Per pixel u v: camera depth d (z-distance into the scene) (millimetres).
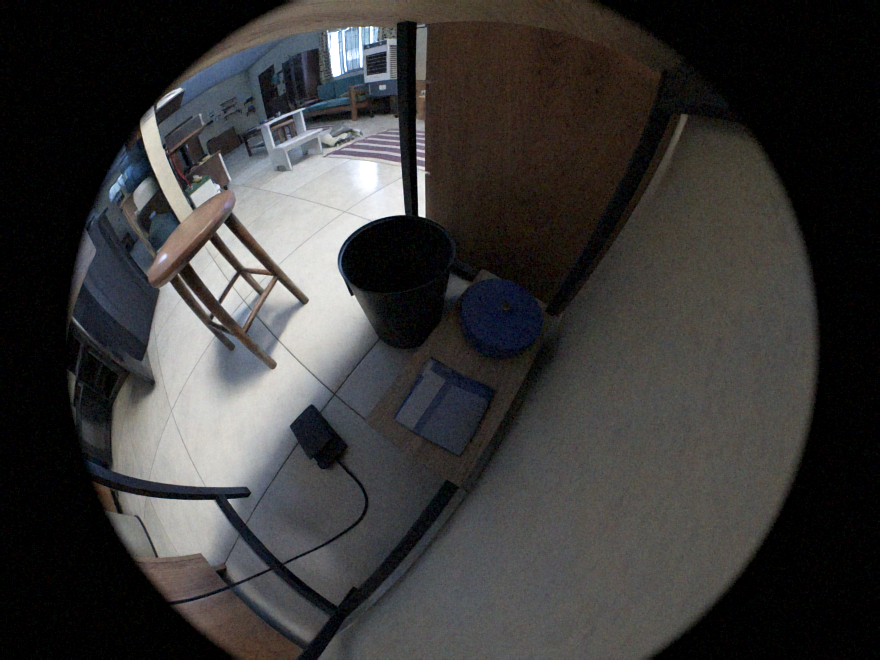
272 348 624
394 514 456
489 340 427
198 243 242
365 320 677
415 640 95
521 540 143
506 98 244
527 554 121
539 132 276
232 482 427
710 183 65
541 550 112
